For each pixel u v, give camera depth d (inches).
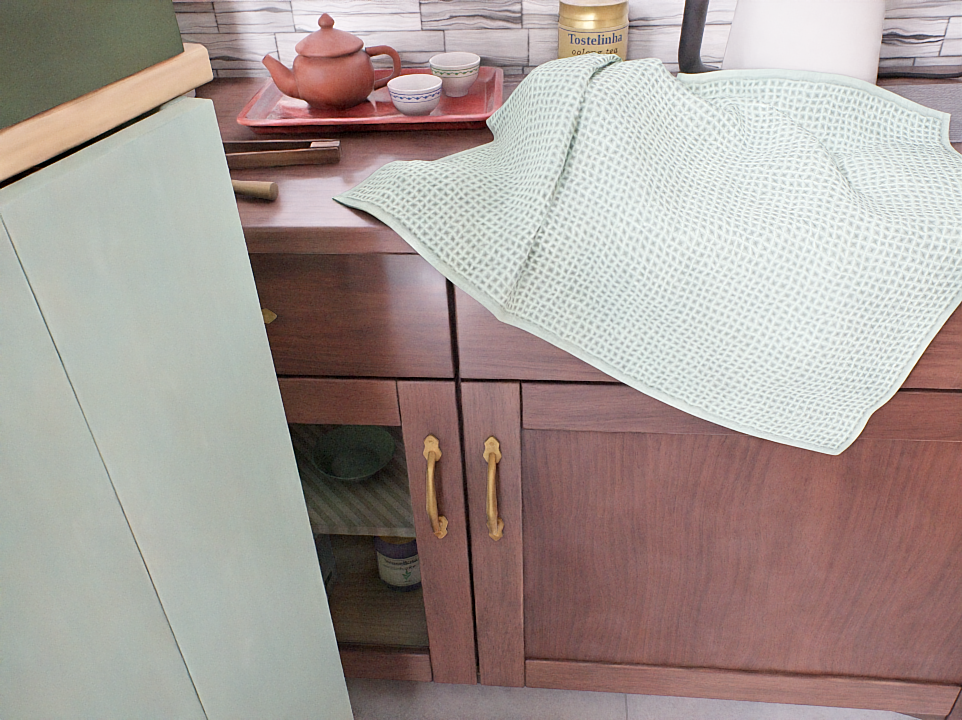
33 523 16.47
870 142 32.24
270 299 31.38
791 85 31.59
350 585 50.02
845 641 40.35
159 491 19.91
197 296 19.98
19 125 15.63
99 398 17.54
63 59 16.23
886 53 40.92
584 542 38.00
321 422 34.81
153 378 19.01
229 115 39.11
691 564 38.21
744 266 27.70
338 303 31.21
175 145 18.40
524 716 47.28
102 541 18.38
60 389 16.51
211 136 19.48
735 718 46.74
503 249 27.68
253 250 29.56
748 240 27.40
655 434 33.91
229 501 22.78
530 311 29.77
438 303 30.81
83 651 18.45
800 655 41.29
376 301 31.00
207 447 21.40
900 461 33.58
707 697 43.59
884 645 40.25
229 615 23.80
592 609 40.71
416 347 32.08
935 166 29.42
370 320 31.53
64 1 16.05
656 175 28.32
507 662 43.39
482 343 31.69
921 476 33.94
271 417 24.07
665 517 36.61
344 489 42.50
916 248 26.94
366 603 48.88
